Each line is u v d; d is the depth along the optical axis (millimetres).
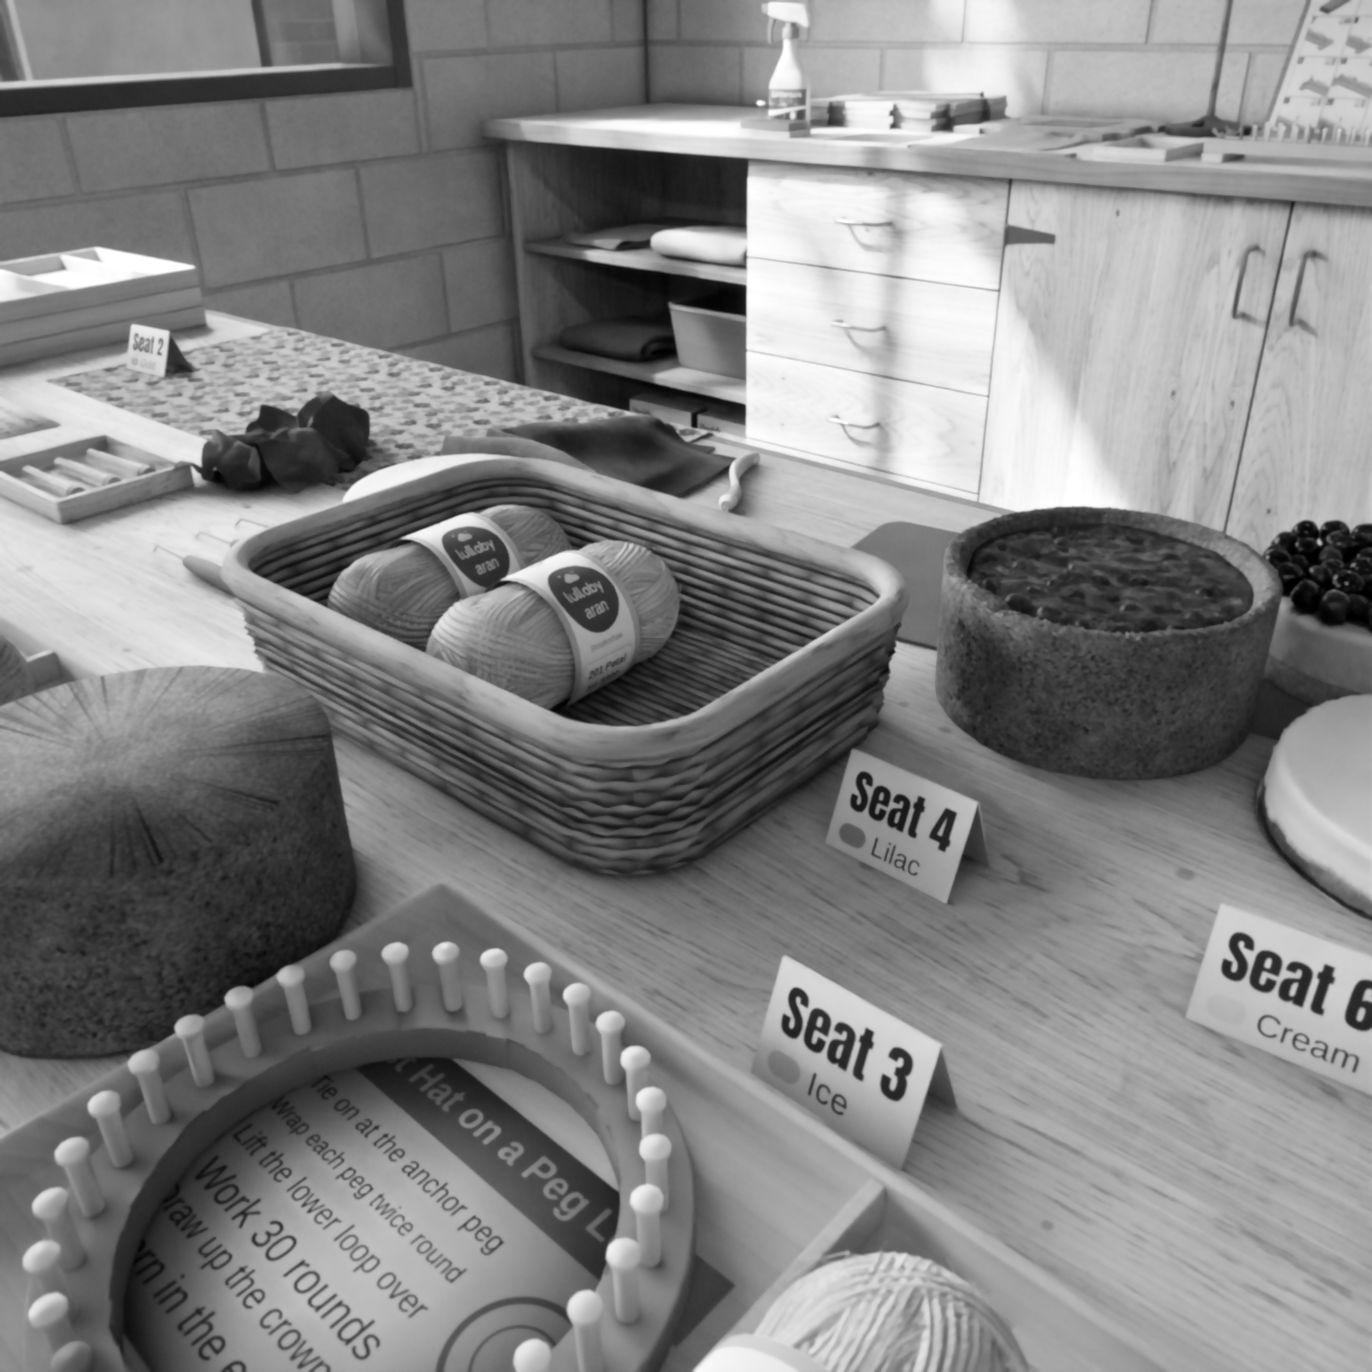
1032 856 601
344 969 469
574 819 573
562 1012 485
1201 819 625
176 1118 442
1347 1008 471
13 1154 433
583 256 2842
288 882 513
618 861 582
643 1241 381
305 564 775
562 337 3037
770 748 609
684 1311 391
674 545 797
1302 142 1848
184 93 2355
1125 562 709
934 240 2219
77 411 1291
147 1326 389
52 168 2220
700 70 3106
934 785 573
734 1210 424
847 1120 455
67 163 2237
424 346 2952
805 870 594
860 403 2456
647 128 2570
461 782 630
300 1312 393
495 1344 382
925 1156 447
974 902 571
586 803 564
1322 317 1852
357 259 2743
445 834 624
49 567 931
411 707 625
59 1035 487
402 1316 391
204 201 2446
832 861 600
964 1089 474
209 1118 446
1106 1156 445
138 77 2374
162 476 1059
